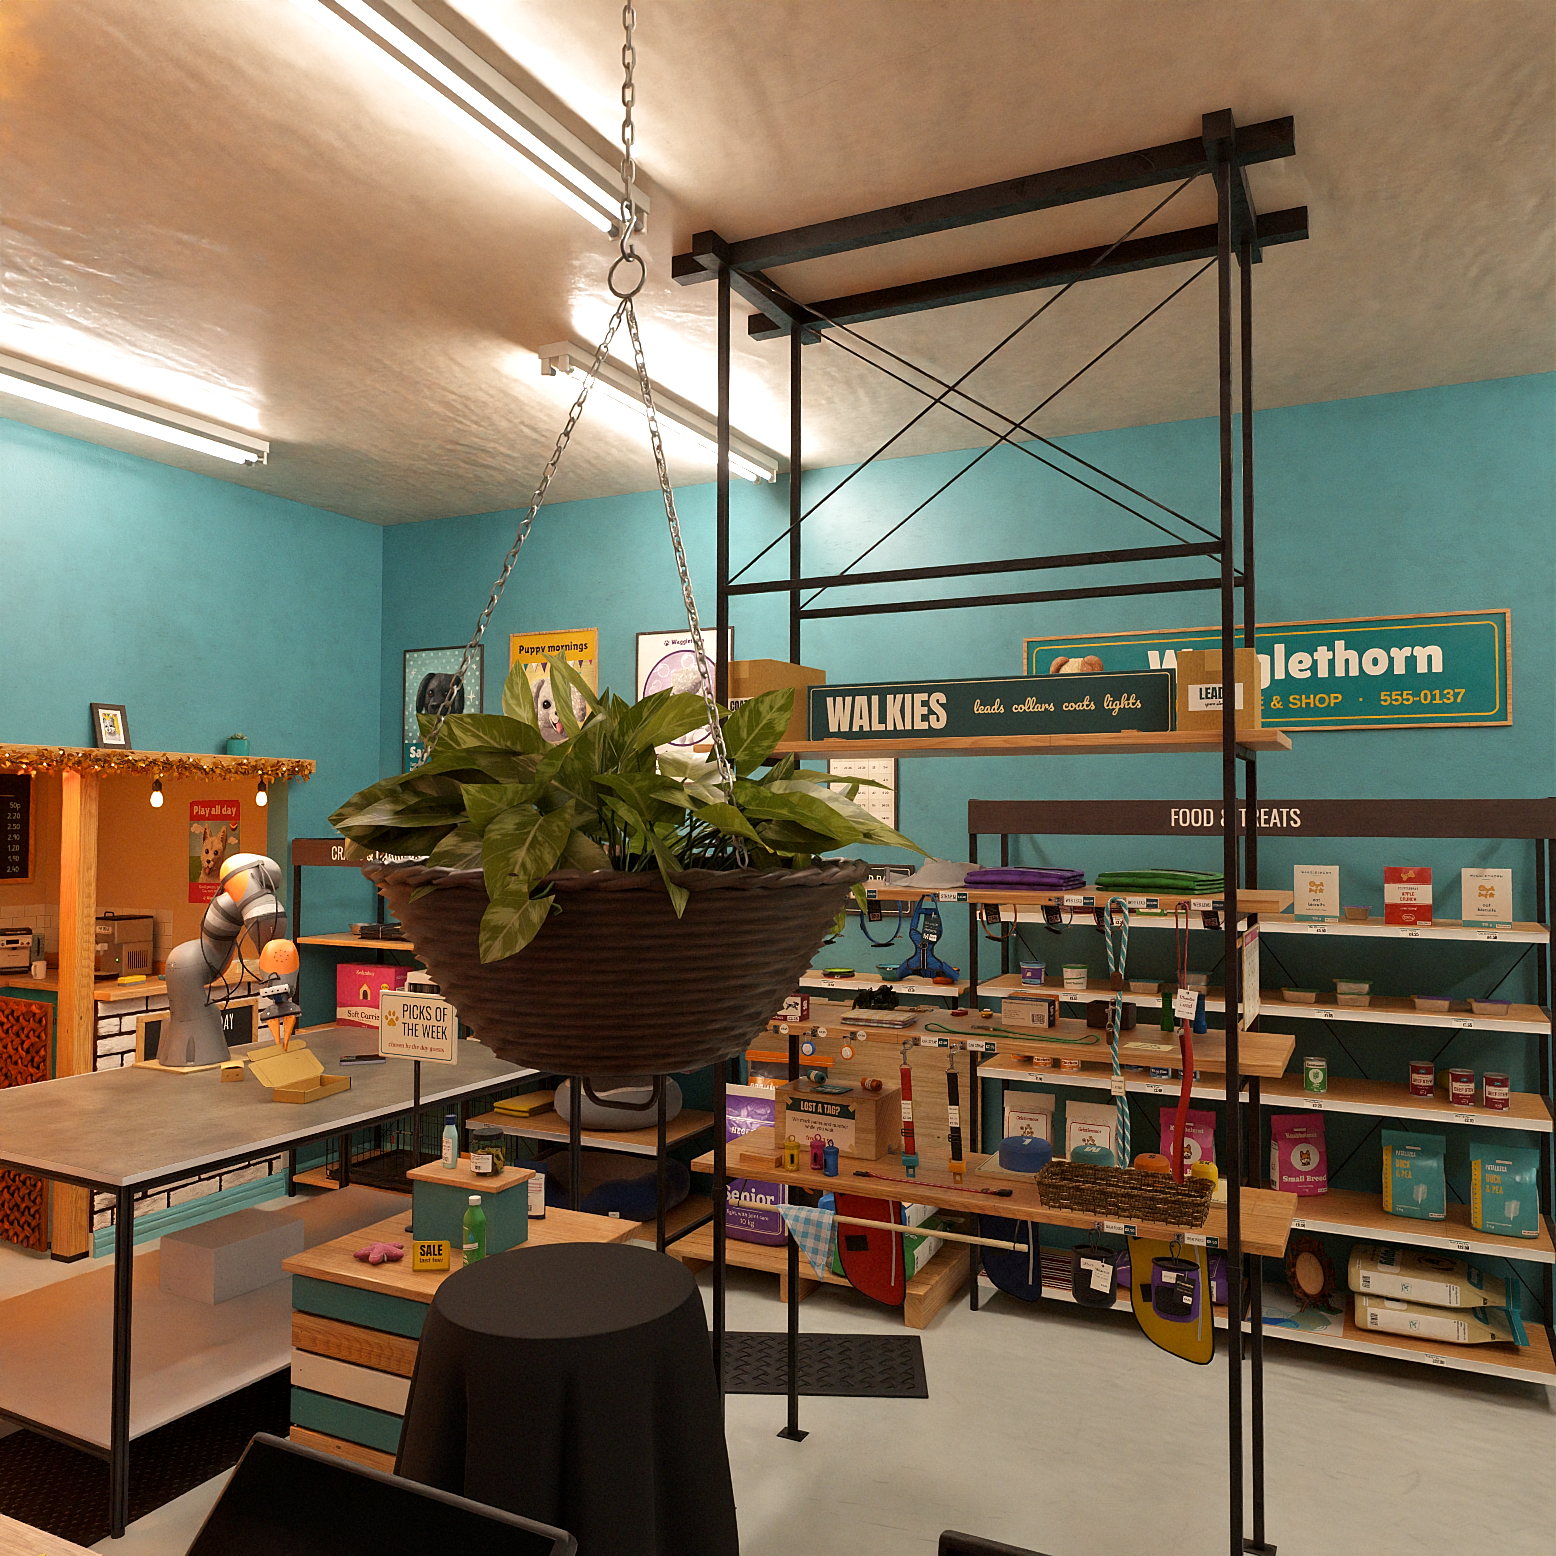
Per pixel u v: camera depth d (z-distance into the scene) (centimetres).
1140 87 264.1
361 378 441.5
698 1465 265.3
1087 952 494.7
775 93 266.7
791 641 376.7
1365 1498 335.6
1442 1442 365.9
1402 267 350.1
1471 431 441.3
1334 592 459.2
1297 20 241.8
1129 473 493.6
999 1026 322.9
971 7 238.2
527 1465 248.8
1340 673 456.7
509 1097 617.5
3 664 484.7
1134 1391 397.8
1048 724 318.8
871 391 453.4
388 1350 329.7
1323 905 423.3
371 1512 104.9
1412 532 448.5
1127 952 487.8
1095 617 497.7
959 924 518.3
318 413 480.1
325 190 308.7
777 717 98.5
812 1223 314.9
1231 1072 275.1
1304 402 464.1
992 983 473.6
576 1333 257.7
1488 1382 404.9
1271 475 470.2
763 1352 424.7
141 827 743.9
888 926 532.2
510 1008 82.9
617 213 301.3
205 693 566.6
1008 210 305.5
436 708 645.3
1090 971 493.9
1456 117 275.1
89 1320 395.2
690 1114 556.6
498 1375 253.6
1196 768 478.7
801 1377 405.3
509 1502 247.6
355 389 452.9
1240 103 269.9
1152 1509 330.0
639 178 302.4
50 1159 332.9
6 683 485.7
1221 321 281.3
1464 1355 395.0
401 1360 327.7
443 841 82.6
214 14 240.9
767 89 265.2
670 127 280.0
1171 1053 286.6
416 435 507.5
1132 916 443.7
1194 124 278.2
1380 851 449.6
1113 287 363.8
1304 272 353.5
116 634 527.6
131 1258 319.3
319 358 422.3
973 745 306.3
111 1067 523.3
